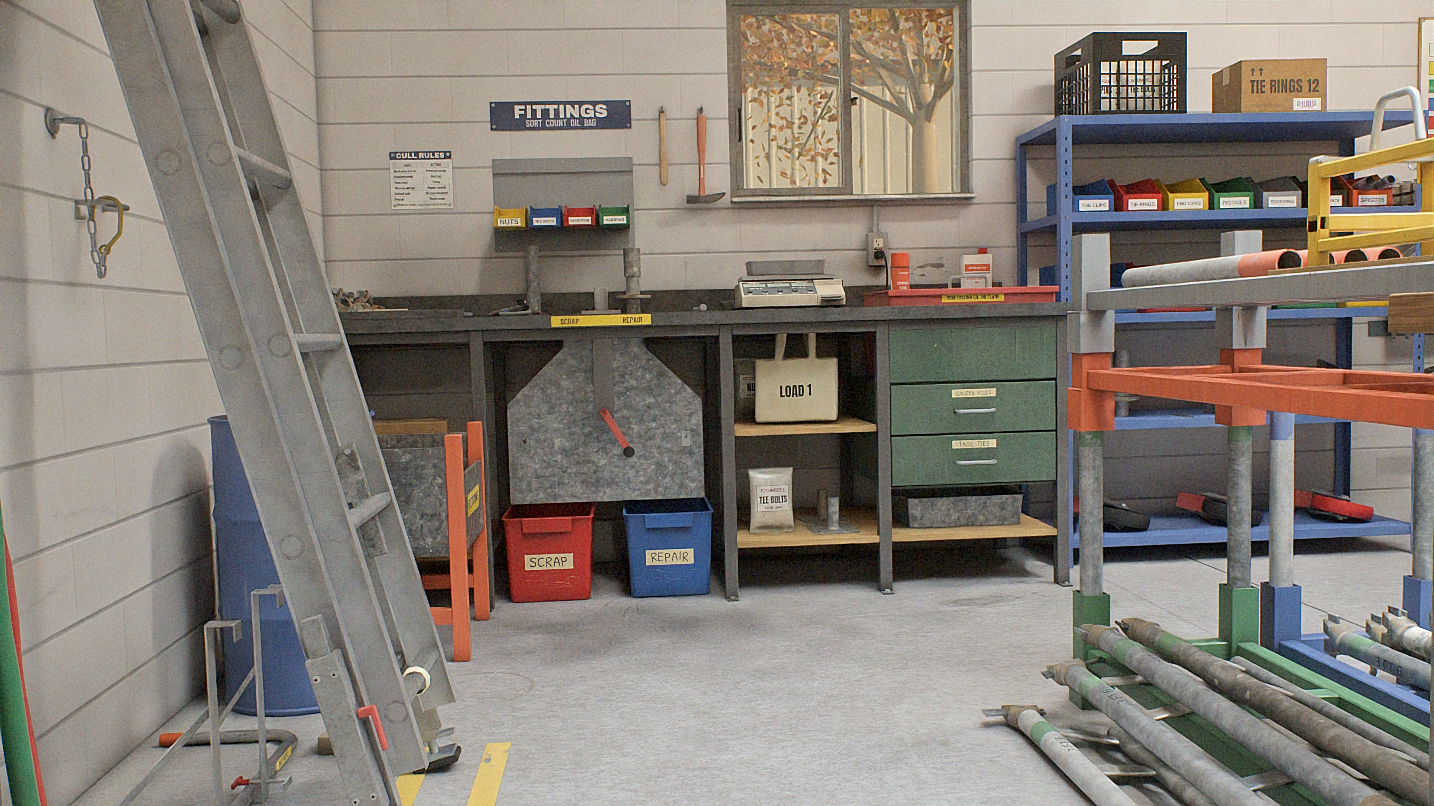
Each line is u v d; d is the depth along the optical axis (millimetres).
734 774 2235
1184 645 2250
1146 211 3945
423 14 4145
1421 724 2040
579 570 3713
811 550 4391
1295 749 1724
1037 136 4131
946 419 3701
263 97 2129
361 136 4159
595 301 3656
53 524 2140
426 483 3019
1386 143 4446
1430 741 1211
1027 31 4312
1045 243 4374
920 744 2368
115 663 2379
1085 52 3993
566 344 3759
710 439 4271
